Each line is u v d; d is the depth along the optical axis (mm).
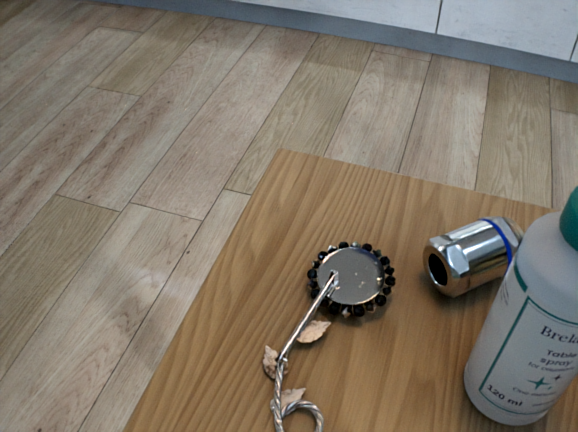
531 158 1550
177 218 1371
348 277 281
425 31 1844
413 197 338
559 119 1688
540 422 238
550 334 187
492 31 1767
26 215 1372
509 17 1717
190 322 275
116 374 1074
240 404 245
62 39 2006
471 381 239
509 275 200
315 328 265
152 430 235
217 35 2014
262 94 1746
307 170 354
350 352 264
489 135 1620
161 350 1115
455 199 338
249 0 1969
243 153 1545
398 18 1843
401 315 279
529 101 1752
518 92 1787
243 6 2053
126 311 1178
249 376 255
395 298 286
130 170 1492
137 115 1666
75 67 1864
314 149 1560
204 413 242
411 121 1659
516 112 1706
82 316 1166
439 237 281
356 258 287
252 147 1563
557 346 190
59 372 1071
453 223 324
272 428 237
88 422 1001
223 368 257
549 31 1702
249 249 308
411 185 346
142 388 1055
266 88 1770
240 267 299
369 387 251
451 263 267
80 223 1355
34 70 1855
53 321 1155
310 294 288
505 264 275
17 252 1286
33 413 1007
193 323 274
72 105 1706
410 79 1822
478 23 1765
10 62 1897
